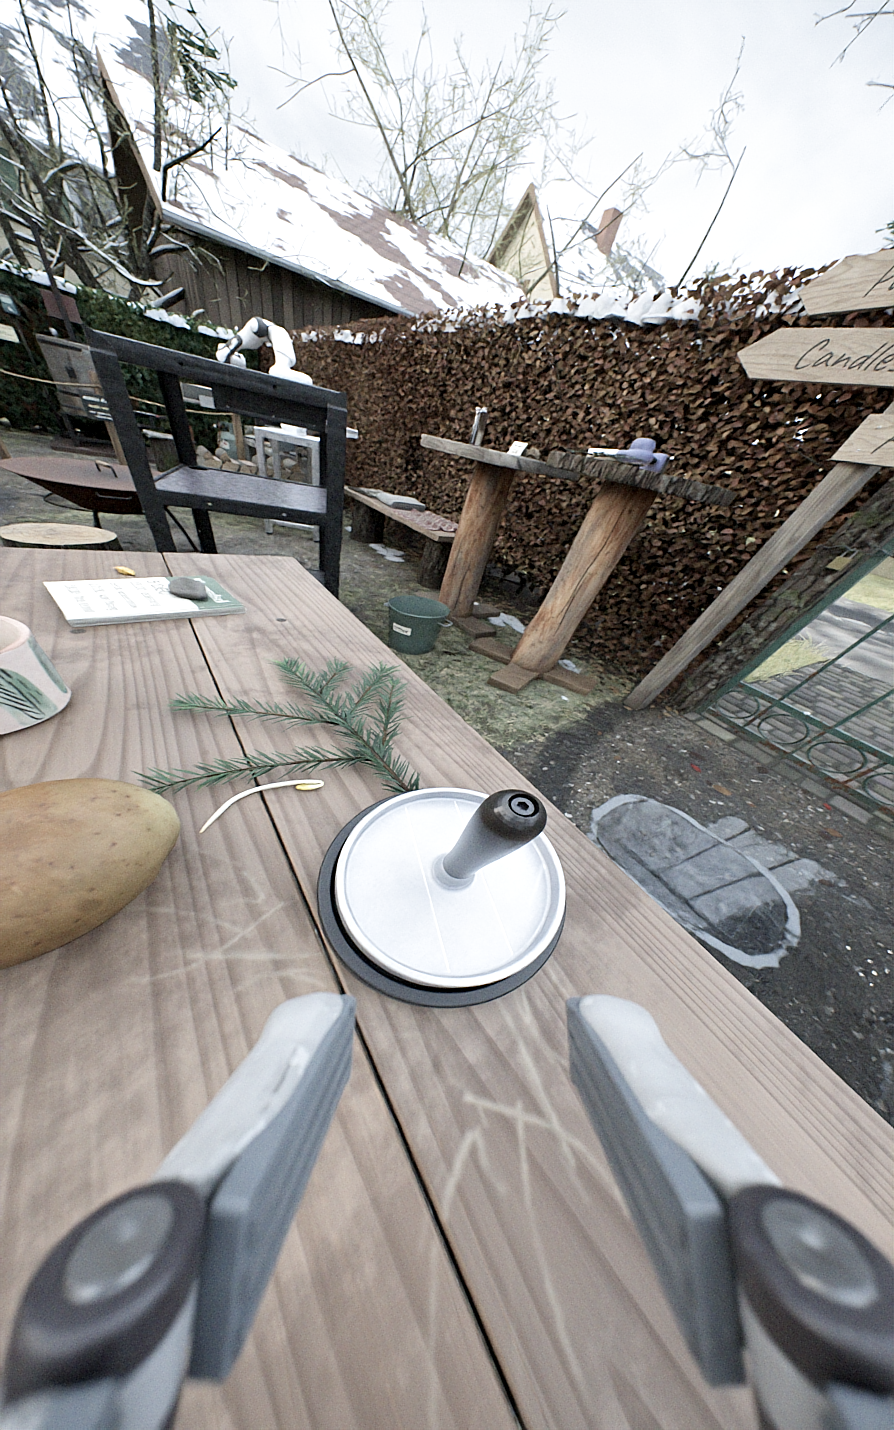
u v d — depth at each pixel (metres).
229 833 0.219
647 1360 0.111
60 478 1.734
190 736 0.273
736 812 1.336
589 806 1.223
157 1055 0.142
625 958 0.203
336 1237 0.118
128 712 0.280
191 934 0.175
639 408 1.797
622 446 1.787
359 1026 0.161
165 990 0.158
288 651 0.391
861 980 0.918
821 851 1.256
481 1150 0.138
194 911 0.183
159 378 1.335
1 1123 0.123
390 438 3.227
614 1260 0.124
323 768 0.256
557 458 1.183
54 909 0.132
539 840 0.218
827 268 1.171
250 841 0.217
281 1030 0.060
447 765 0.298
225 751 0.268
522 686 1.702
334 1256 0.115
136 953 0.166
